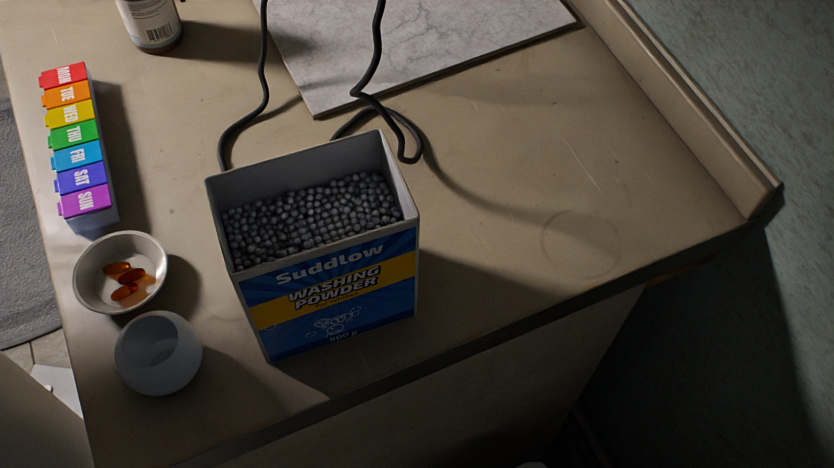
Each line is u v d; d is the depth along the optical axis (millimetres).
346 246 486
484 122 722
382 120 724
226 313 620
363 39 770
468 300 625
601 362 1116
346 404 606
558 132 716
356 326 592
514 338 693
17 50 773
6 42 779
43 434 1051
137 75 755
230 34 784
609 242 653
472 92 742
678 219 665
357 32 775
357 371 594
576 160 699
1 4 808
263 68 720
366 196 548
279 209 536
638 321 958
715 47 643
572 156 701
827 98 551
